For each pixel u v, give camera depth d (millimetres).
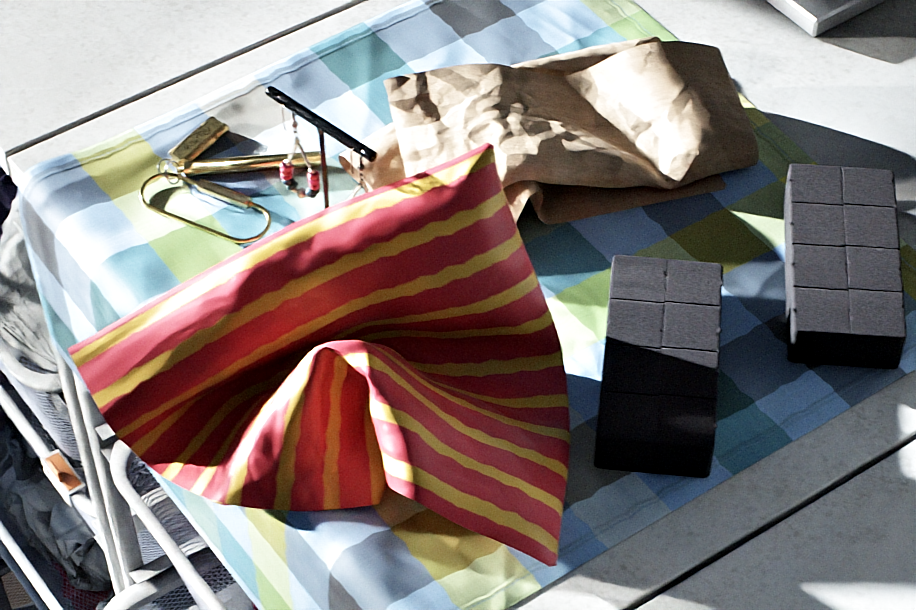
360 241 904
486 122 1021
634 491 927
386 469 879
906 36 1128
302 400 893
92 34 1108
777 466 939
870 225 1001
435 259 911
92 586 1703
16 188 1436
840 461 942
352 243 904
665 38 1119
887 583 901
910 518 924
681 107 1042
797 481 934
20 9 1120
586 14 1129
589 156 1018
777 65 1109
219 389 945
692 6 1137
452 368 963
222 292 904
